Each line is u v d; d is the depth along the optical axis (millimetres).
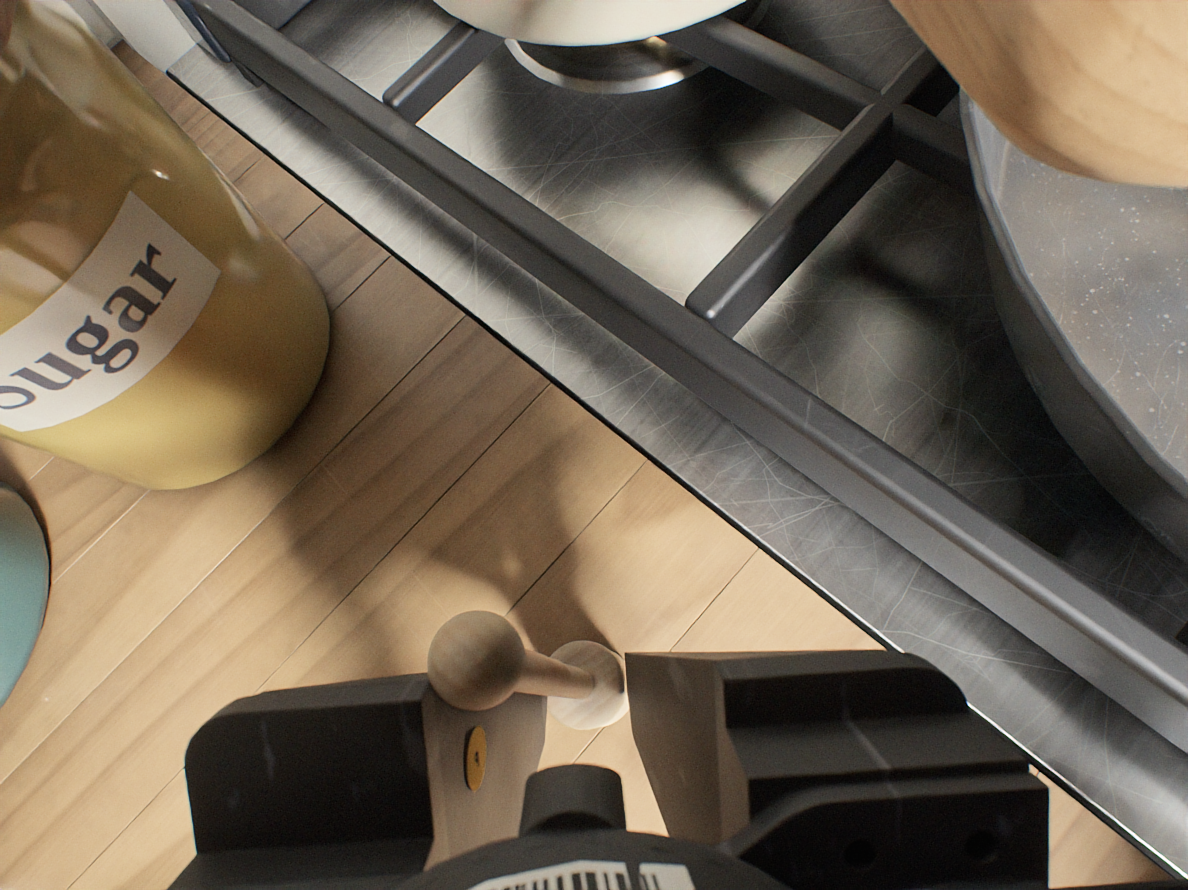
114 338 159
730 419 200
